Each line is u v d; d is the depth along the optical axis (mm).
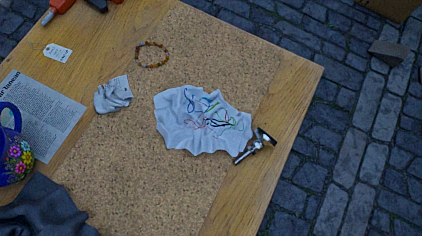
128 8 670
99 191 528
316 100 1457
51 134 560
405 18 1597
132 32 650
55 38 632
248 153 555
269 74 632
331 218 1264
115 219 514
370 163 1361
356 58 1552
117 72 614
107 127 569
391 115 1452
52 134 561
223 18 1582
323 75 1503
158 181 540
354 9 1665
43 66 608
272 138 540
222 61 636
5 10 1508
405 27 1646
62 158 547
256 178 559
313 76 643
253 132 589
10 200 516
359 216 1276
